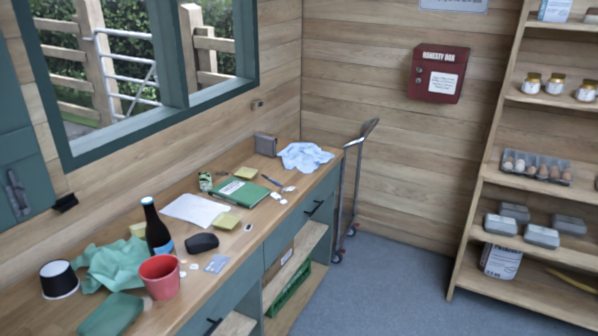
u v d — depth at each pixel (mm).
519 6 1902
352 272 2494
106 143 1361
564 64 1920
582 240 2019
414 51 2042
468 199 2430
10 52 1030
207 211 1507
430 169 2459
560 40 1887
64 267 1129
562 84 1804
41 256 1240
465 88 2168
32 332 1014
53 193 1192
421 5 2089
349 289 2365
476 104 2177
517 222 2136
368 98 2443
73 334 1011
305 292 2196
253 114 2168
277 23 2179
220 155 1939
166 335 1025
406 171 2538
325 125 2661
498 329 2128
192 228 1415
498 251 2180
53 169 1209
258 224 1444
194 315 1140
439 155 2395
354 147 2634
